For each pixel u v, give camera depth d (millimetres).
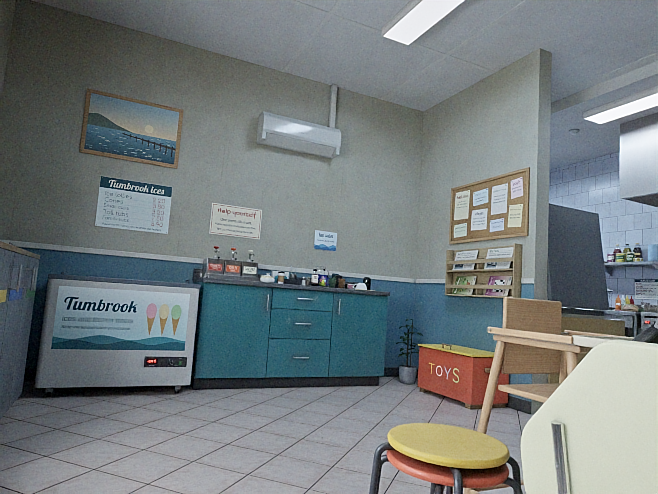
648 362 464
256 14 3795
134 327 3392
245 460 2256
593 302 4020
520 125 4101
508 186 4138
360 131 5096
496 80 4432
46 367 3143
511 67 4272
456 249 4700
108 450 2262
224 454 2318
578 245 4074
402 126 5343
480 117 4581
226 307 3820
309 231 4760
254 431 2733
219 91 4447
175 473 2041
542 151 3927
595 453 526
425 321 5036
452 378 3926
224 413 3083
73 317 3229
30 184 3734
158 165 4153
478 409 3737
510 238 4070
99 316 3298
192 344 3564
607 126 5235
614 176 6035
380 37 4003
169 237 4167
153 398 3355
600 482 523
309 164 4807
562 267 3930
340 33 3984
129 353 3367
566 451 562
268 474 2102
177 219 4207
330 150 4743
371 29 3883
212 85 4421
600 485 523
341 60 4437
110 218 3964
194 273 4220
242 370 3844
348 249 4941
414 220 5333
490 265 4158
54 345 3170
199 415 2993
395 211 5229
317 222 4805
